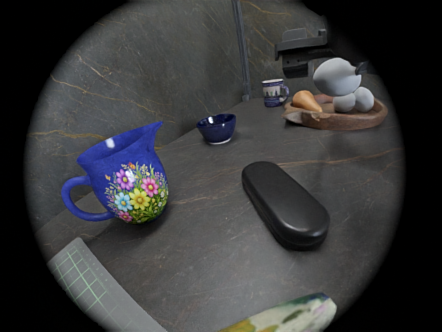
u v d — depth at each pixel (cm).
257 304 13.4
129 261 19.4
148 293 15.8
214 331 12.2
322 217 16.2
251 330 6.2
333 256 15.4
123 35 35.2
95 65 32.1
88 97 32.5
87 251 21.3
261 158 34.5
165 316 13.7
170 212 25.8
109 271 18.5
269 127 48.9
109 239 23.0
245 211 23.1
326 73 23.2
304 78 73.4
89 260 19.9
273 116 57.4
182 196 28.6
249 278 15.5
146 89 43.7
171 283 16.4
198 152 43.2
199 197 27.5
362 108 43.3
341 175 25.2
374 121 35.7
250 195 24.0
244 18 71.6
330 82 23.4
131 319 13.4
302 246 16.0
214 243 19.7
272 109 65.5
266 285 14.6
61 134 29.6
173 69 49.7
